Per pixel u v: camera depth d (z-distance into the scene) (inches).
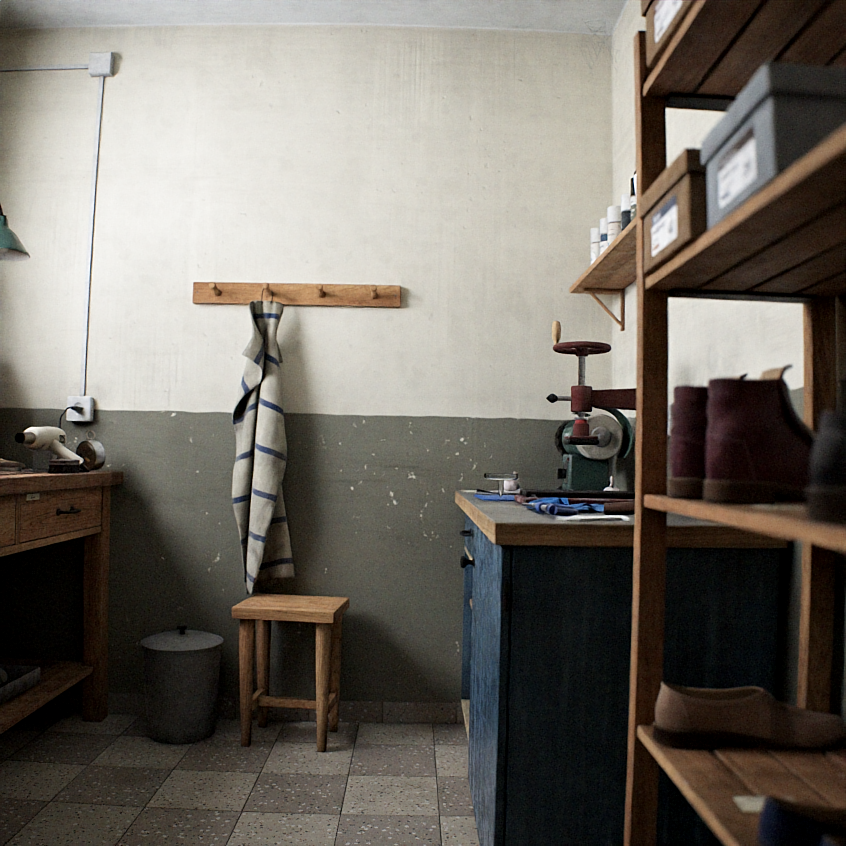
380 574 105.53
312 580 105.29
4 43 106.79
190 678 94.24
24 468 102.25
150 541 105.12
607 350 76.64
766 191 31.02
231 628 104.92
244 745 94.35
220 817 75.16
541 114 107.80
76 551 104.85
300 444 105.79
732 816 34.63
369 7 103.28
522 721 54.43
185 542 105.20
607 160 107.77
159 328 105.95
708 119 72.22
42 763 85.88
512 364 106.72
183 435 105.66
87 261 105.71
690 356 77.20
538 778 54.32
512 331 106.85
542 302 107.03
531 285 107.08
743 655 54.85
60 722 99.66
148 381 105.76
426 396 106.35
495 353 106.73
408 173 107.25
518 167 107.51
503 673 54.59
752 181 32.04
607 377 106.91
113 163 106.53
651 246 45.45
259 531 100.86
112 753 90.20
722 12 38.49
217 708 104.27
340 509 105.63
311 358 106.18
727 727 43.45
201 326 106.05
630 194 83.06
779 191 29.84
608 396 76.94
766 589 55.02
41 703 85.76
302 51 107.46
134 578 104.91
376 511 105.72
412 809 78.44
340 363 106.23
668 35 42.42
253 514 101.44
